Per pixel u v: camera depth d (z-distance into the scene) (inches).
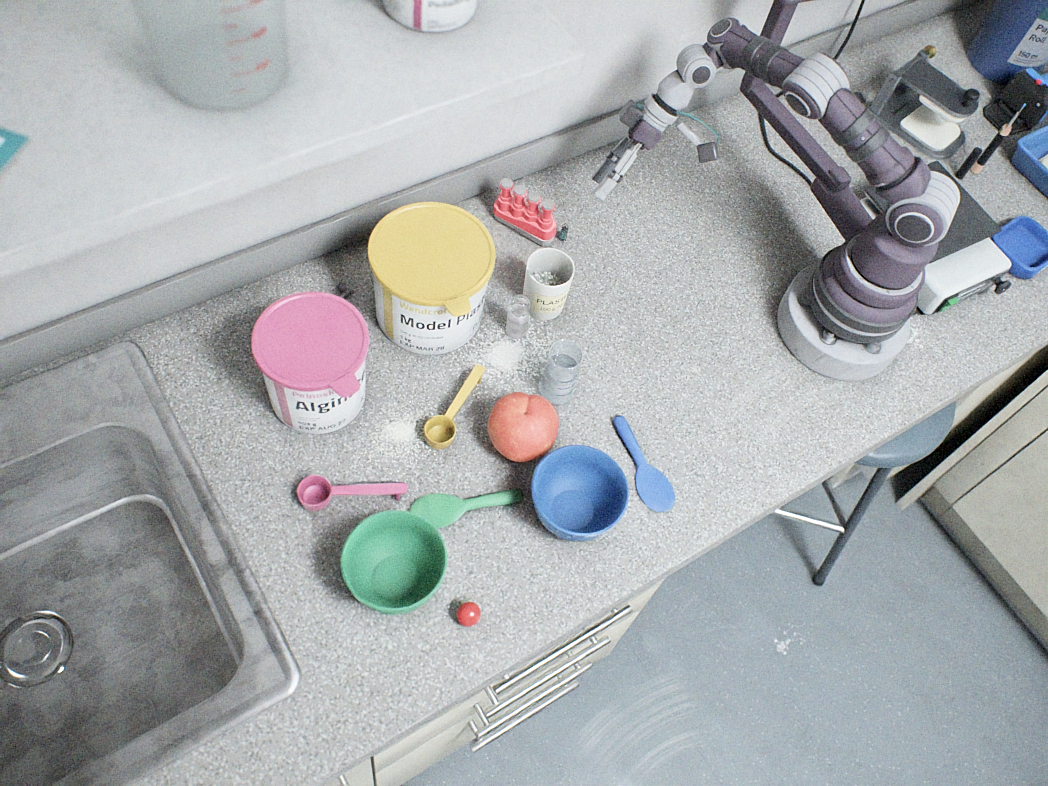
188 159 27.21
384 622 40.86
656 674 76.82
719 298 52.09
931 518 87.27
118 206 26.07
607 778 72.33
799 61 42.02
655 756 73.59
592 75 51.44
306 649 39.88
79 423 43.61
